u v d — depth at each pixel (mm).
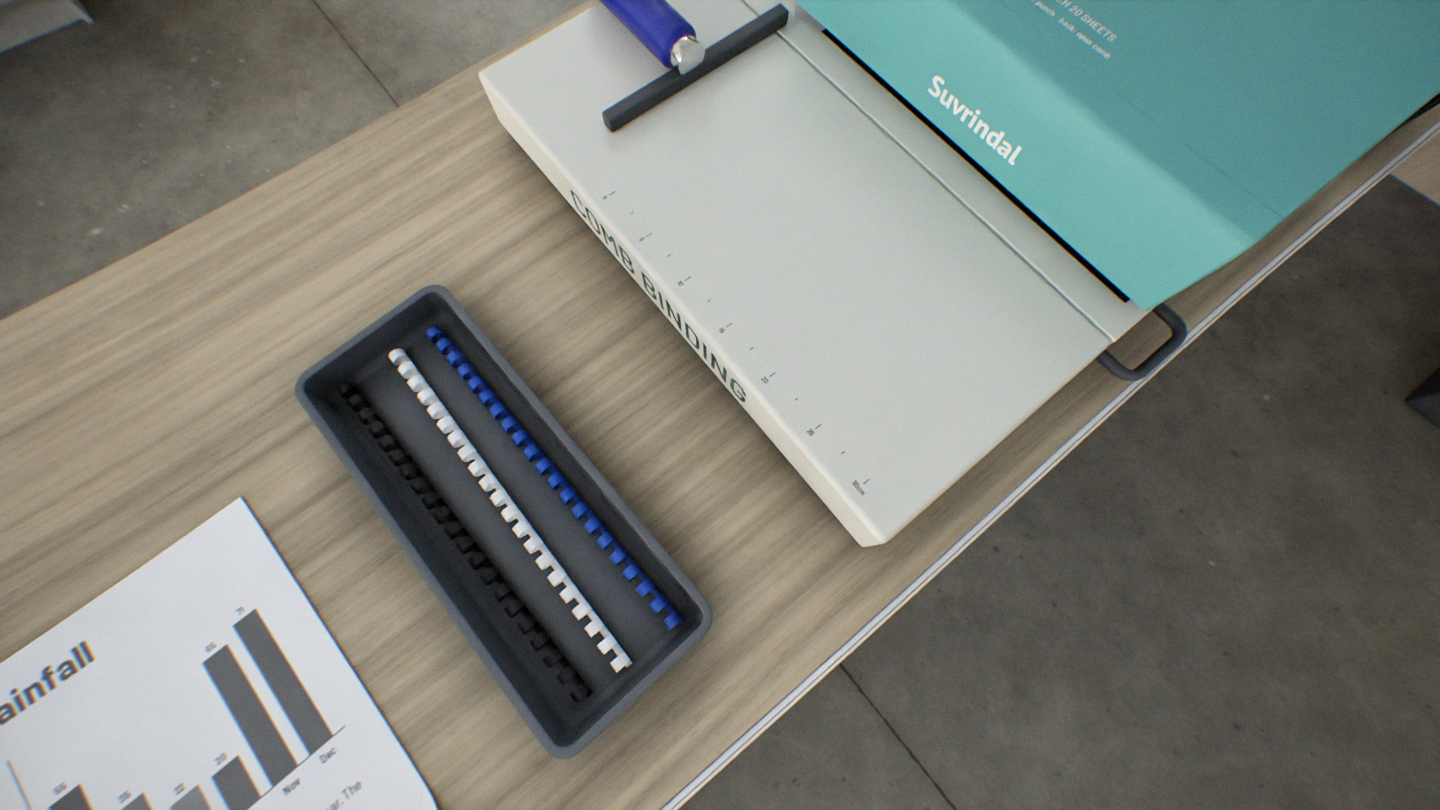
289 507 418
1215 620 1236
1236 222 311
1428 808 1142
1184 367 1405
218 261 478
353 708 378
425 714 378
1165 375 1399
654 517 416
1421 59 341
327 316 463
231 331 459
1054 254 408
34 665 388
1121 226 349
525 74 457
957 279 402
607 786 366
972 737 1171
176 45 1707
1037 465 426
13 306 1461
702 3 478
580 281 471
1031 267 408
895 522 353
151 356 453
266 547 408
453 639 392
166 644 390
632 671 382
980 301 397
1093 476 1327
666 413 438
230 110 1641
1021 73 347
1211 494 1314
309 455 430
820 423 372
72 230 1525
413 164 506
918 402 376
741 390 399
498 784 366
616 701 359
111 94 1654
